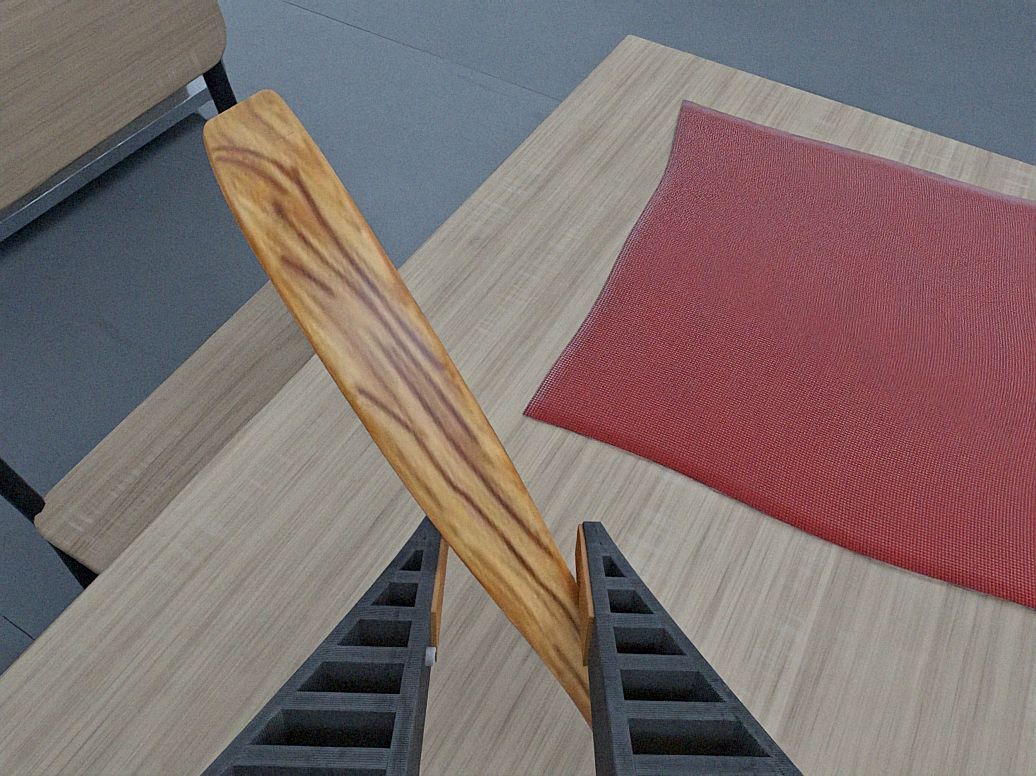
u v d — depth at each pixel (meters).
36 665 0.306
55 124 0.561
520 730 0.298
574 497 0.360
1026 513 0.360
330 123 1.754
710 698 0.131
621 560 0.159
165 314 1.392
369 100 1.813
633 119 0.543
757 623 0.327
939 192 0.503
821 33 2.072
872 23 2.114
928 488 0.366
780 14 2.126
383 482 0.362
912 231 0.479
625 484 0.366
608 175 0.505
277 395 0.390
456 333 0.418
